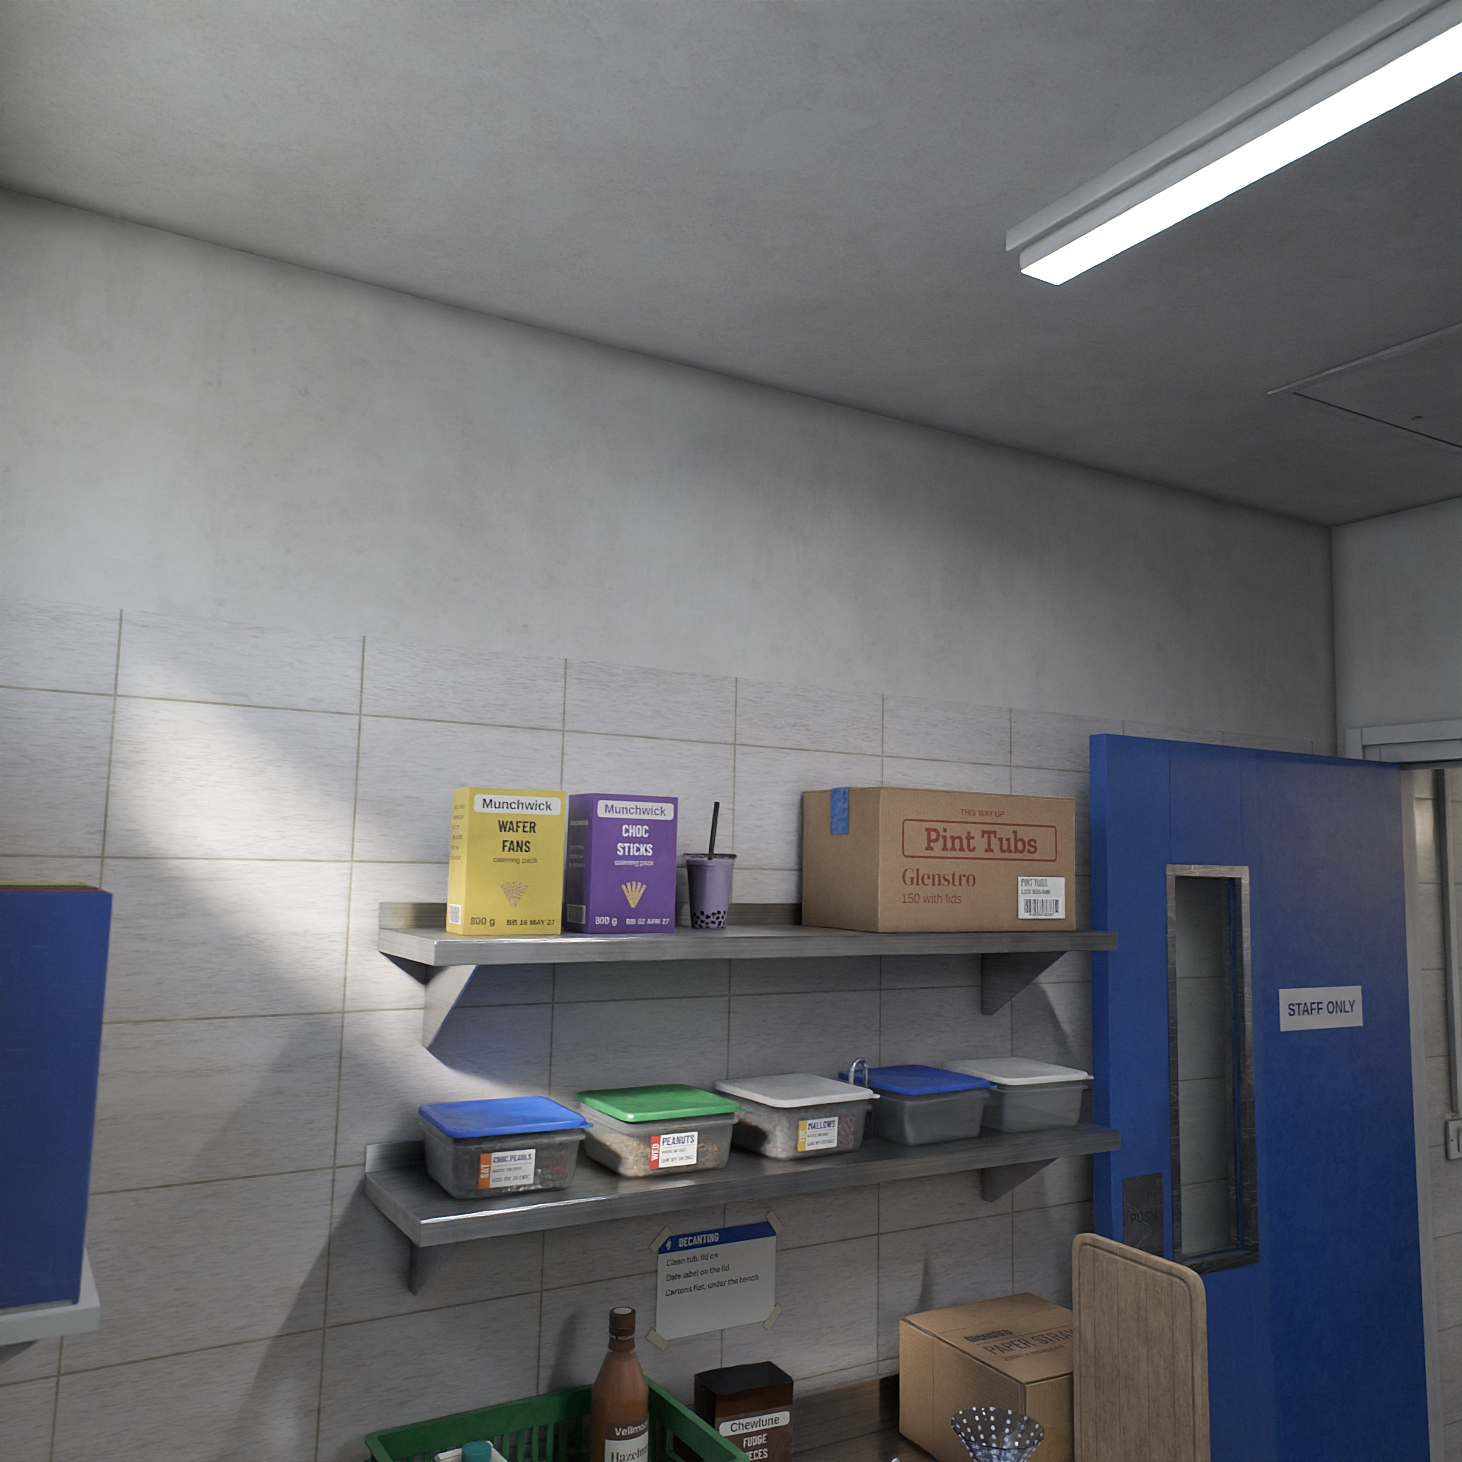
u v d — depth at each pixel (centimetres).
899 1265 209.2
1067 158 141.0
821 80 127.9
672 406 199.8
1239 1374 228.1
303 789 165.7
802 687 208.5
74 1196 97.7
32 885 119.6
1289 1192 239.3
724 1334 191.4
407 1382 166.7
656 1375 185.1
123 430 158.1
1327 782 255.8
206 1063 157.2
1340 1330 243.5
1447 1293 286.4
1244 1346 229.4
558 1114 163.3
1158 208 139.7
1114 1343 173.5
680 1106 170.3
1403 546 272.8
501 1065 176.7
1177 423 222.9
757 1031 198.7
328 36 123.2
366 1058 167.2
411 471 176.8
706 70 126.8
